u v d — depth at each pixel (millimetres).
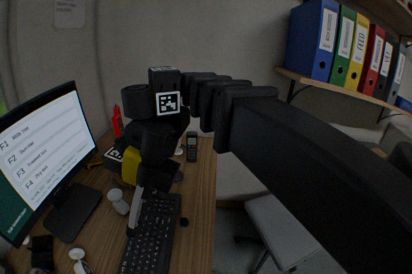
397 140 681
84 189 518
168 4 607
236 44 696
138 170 240
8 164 207
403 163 58
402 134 632
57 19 394
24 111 255
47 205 321
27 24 262
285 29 626
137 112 191
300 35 514
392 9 267
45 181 327
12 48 260
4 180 189
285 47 674
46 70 436
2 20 168
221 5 600
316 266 790
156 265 331
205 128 162
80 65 638
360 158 56
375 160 54
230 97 112
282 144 80
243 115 107
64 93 390
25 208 239
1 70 256
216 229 1150
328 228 56
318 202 62
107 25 657
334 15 341
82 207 448
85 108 742
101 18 632
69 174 428
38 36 338
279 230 701
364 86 448
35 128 297
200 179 660
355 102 760
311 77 474
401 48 306
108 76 817
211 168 723
